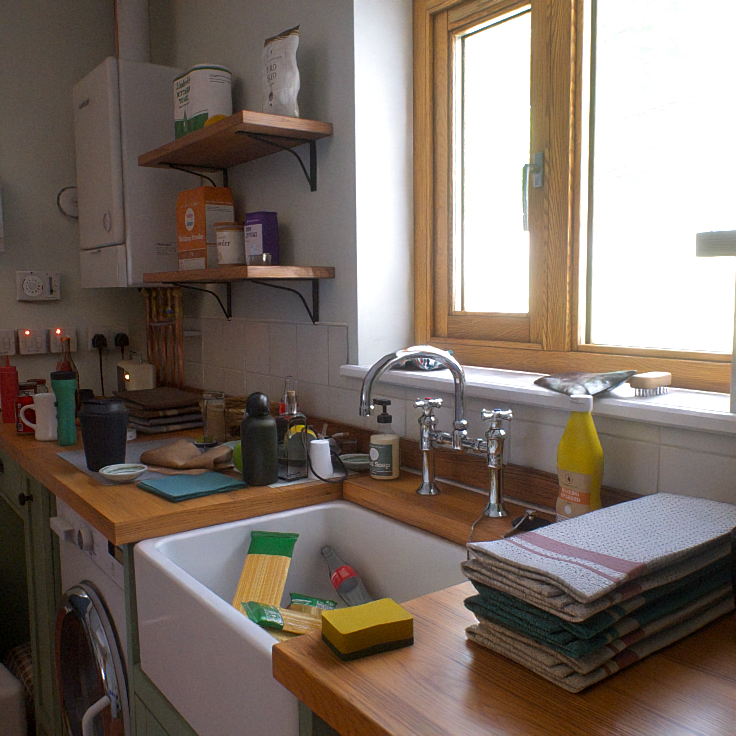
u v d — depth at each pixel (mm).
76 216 2619
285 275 1735
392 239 1799
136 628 1324
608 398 1189
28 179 2544
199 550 1349
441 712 691
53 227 2602
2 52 2468
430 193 1778
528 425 1339
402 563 1367
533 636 756
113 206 2241
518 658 772
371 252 1765
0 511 2552
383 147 1762
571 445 1147
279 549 1364
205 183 2384
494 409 1277
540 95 1507
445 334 1787
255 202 2123
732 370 1036
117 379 2774
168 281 2062
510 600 786
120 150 2232
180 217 2206
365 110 1724
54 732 1897
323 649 815
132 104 2240
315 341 1901
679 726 665
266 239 1913
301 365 1966
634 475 1168
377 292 1784
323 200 1839
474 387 1411
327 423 1857
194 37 2376
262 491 1465
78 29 2602
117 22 2639
